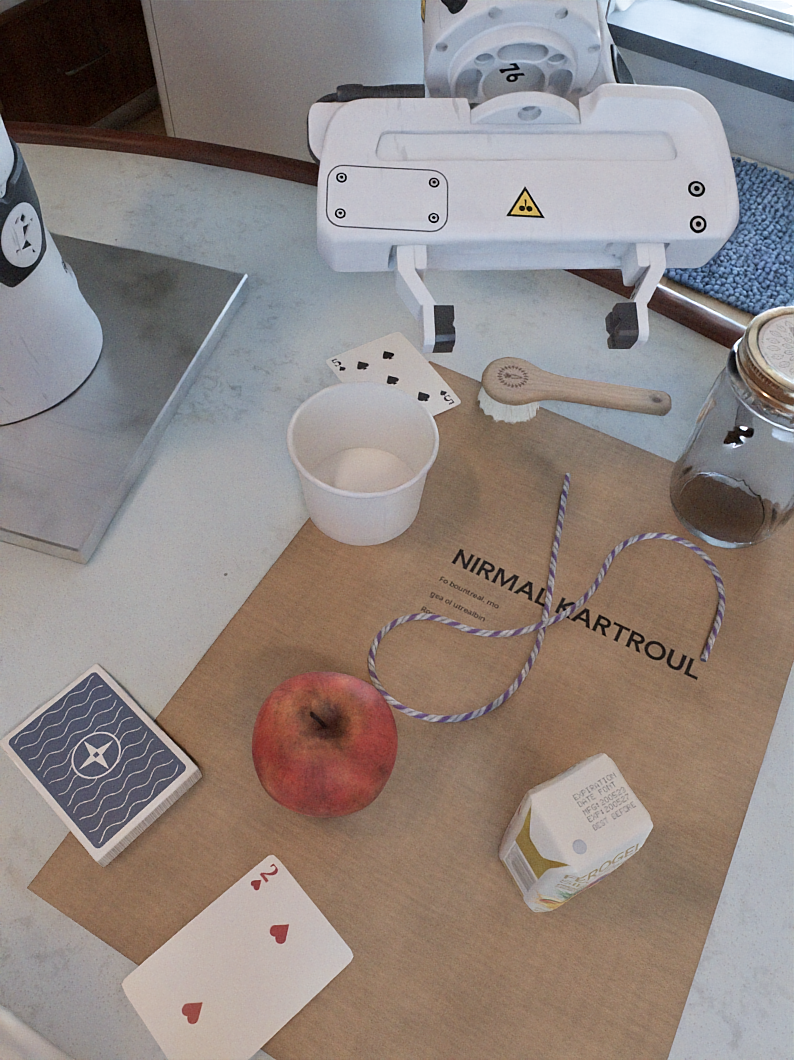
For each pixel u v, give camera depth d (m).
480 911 0.402
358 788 0.378
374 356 0.615
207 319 0.612
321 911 0.400
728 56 1.928
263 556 0.517
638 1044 0.372
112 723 0.438
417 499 0.508
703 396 0.606
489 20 0.384
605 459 0.565
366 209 0.381
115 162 0.751
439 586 0.505
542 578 0.510
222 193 0.728
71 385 0.564
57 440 0.543
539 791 0.334
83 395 0.566
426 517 0.533
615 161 0.392
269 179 0.742
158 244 0.686
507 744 0.450
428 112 0.390
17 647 0.477
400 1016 0.376
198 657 0.477
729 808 0.433
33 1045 0.364
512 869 0.386
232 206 0.718
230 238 0.693
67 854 0.411
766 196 1.944
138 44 1.913
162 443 0.566
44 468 0.530
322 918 0.397
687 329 0.646
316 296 0.655
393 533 0.516
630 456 0.567
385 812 0.427
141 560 0.513
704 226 0.389
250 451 0.564
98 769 0.423
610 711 0.462
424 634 0.486
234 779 0.435
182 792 0.424
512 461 0.562
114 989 0.381
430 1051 0.368
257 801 0.429
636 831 0.326
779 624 0.497
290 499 0.542
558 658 0.480
